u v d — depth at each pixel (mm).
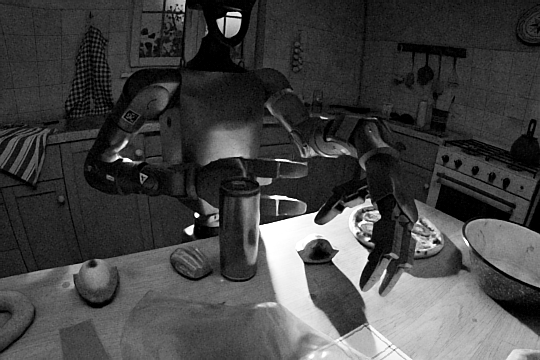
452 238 527
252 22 2037
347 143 393
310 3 2119
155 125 1314
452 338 289
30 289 302
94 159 486
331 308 351
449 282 396
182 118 487
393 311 344
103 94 1512
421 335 300
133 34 1624
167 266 405
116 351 251
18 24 1155
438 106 2031
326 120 494
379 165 332
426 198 1696
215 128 513
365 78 2618
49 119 1420
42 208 1123
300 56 2188
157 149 1387
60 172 1127
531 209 1131
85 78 1426
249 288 380
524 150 1283
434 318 326
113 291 319
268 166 435
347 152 421
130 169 477
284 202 445
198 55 527
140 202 1407
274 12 1993
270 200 444
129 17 1578
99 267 323
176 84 466
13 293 269
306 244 433
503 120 1586
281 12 2023
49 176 1100
